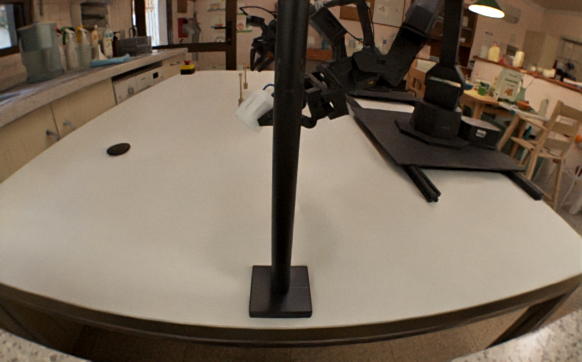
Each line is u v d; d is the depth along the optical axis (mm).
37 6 829
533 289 250
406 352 863
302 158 523
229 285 260
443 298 252
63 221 306
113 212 339
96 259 262
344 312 240
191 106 810
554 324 92
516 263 291
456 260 302
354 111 760
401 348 879
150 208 356
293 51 132
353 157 543
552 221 376
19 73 820
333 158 533
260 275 261
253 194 407
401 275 282
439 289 263
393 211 389
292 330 226
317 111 327
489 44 3855
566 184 1765
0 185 357
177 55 1625
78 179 404
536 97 2085
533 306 387
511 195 451
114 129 622
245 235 328
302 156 531
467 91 1911
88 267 249
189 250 296
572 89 1621
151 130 619
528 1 3295
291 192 182
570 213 1703
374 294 260
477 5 1749
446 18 474
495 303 246
